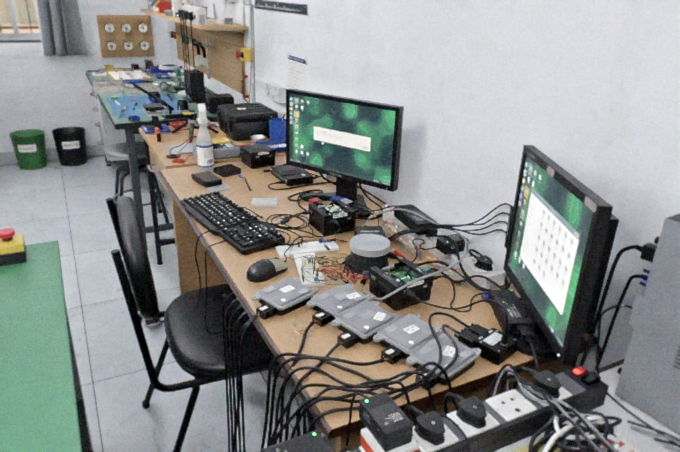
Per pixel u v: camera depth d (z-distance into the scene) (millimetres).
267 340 1137
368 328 1118
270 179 2057
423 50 1579
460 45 1435
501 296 1221
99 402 2009
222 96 2999
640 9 991
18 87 4391
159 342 2354
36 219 3518
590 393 909
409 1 1603
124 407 1989
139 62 4724
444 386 1008
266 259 1372
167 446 1828
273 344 1115
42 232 3340
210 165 2109
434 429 789
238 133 2530
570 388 918
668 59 960
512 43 1275
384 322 1143
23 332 1128
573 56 1133
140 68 4660
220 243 1536
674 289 843
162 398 2038
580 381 931
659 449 856
